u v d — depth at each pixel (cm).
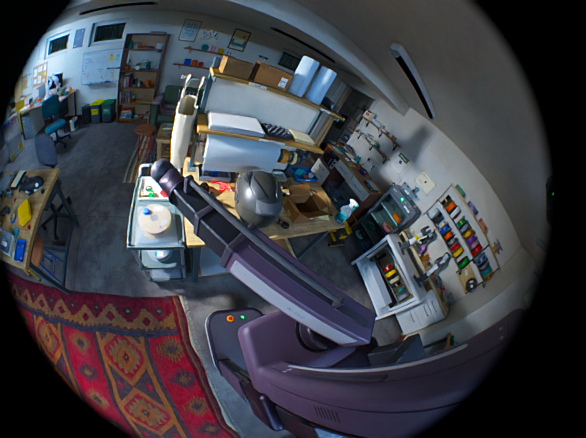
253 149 100.5
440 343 87.6
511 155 29.4
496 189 82.5
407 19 33.1
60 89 103.1
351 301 34.2
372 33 72.2
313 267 206.3
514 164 29.1
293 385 16.5
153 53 193.0
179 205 40.1
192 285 136.1
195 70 259.4
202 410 50.1
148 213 82.0
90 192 132.6
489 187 99.9
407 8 25.5
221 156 94.5
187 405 49.3
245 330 34.9
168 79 248.4
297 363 31.0
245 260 32.8
